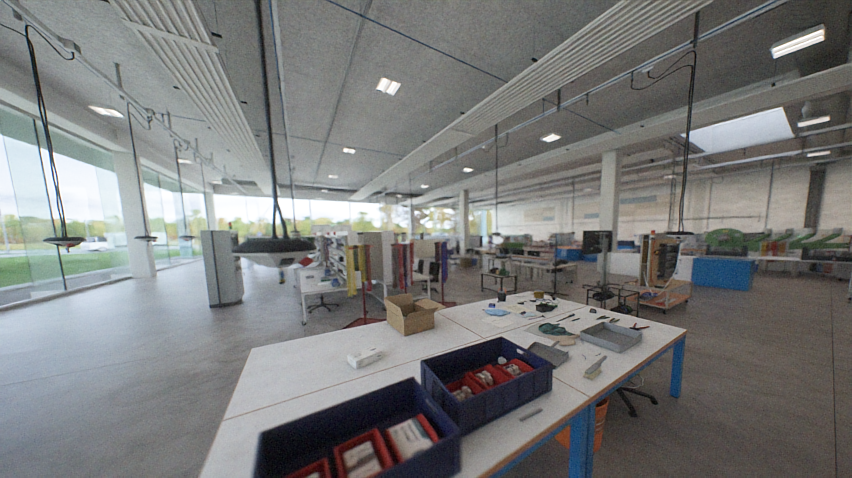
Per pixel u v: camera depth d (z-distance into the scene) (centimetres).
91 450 168.0
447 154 1063.2
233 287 511.6
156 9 308.9
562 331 200.9
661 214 1609.0
